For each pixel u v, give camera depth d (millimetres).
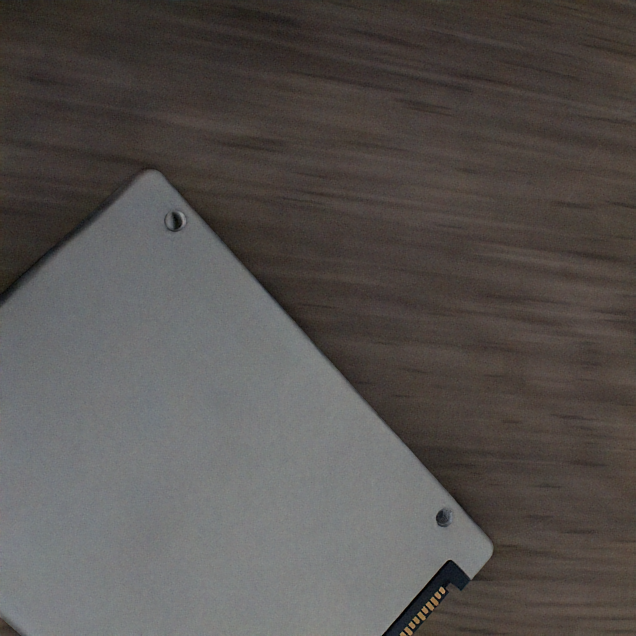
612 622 222
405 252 199
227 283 177
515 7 206
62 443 168
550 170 211
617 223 218
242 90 186
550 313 212
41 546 168
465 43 202
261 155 188
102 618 172
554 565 216
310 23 190
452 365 204
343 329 195
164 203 173
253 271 188
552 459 214
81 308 168
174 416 175
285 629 185
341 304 195
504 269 208
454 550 197
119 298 171
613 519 221
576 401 216
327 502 186
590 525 219
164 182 173
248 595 182
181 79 181
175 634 177
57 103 174
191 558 177
